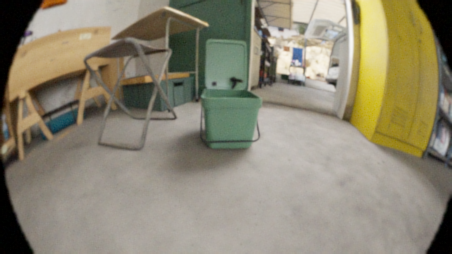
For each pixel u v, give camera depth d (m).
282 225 0.239
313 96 2.276
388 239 0.107
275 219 0.254
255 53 1.611
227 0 0.898
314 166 0.421
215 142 0.472
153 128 0.656
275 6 2.739
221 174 0.387
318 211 0.258
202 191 0.325
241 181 0.364
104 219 0.191
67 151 0.369
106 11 0.807
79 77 0.816
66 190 0.202
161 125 0.695
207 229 0.232
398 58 0.301
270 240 0.209
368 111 0.653
